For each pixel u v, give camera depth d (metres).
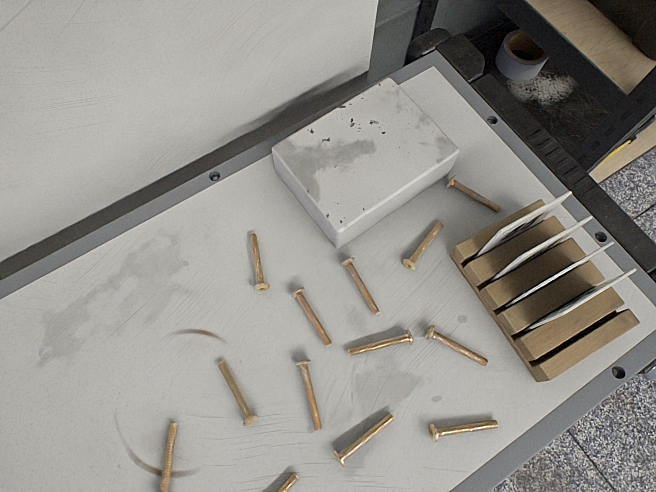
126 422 0.422
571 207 0.506
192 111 0.489
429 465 0.412
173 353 0.445
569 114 0.972
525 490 0.995
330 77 0.579
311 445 0.417
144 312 0.460
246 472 0.408
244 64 0.476
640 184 1.271
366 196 0.453
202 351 0.446
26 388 0.432
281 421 0.424
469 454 0.415
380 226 0.496
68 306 0.461
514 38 0.998
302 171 0.463
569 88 0.997
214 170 0.519
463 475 0.409
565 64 0.693
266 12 0.437
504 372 0.442
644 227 1.224
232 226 0.494
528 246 0.459
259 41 0.462
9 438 0.417
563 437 1.034
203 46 0.427
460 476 0.409
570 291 0.443
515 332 0.430
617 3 0.656
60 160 0.442
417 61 0.578
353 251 0.485
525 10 0.704
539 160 0.528
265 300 0.465
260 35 0.456
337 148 0.473
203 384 0.435
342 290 0.470
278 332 0.454
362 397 0.432
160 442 0.417
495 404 0.431
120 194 0.533
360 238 0.491
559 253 0.457
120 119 0.442
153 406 0.428
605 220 0.502
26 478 0.405
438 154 0.471
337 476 0.408
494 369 0.443
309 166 0.465
